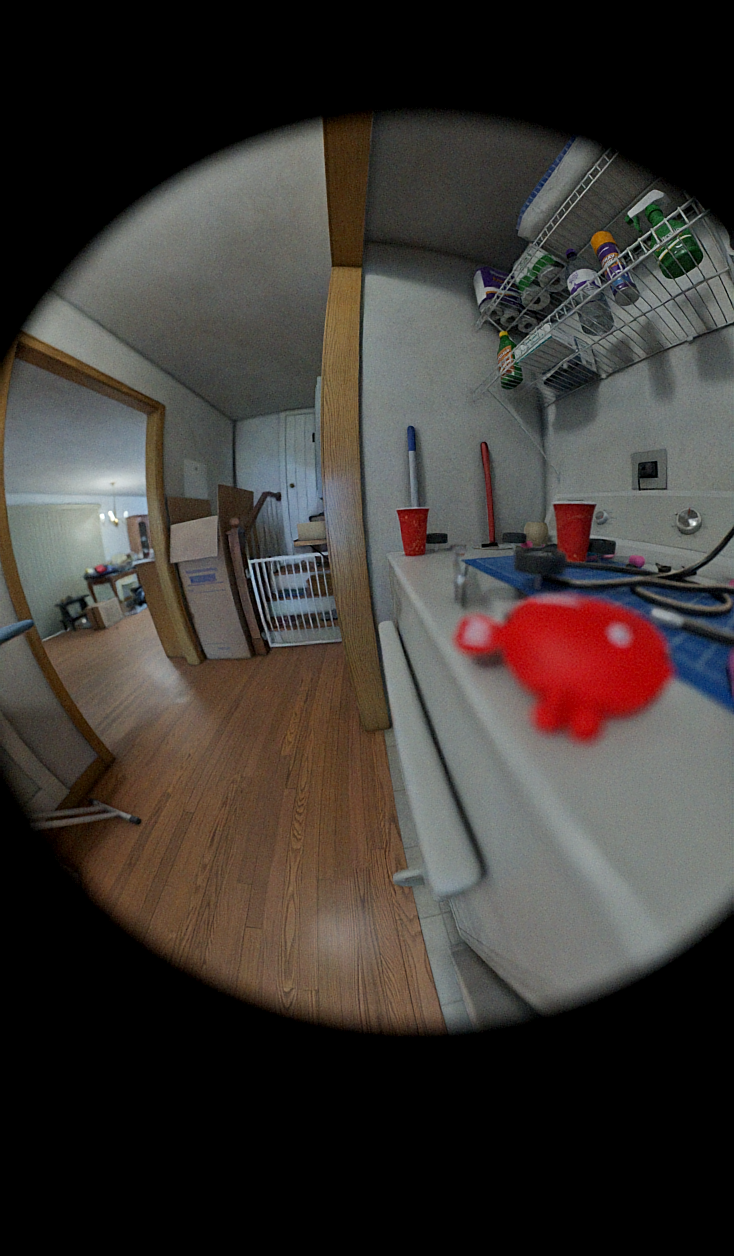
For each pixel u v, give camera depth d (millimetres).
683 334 175
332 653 1638
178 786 426
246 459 2026
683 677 71
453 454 758
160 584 1187
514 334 673
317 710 1060
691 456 293
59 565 1132
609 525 437
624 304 184
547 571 207
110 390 408
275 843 372
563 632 93
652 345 265
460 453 763
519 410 769
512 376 589
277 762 706
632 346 318
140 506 3068
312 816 504
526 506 873
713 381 171
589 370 454
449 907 233
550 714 69
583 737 58
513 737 75
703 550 219
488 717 90
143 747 503
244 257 311
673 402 288
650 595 162
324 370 572
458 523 822
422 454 735
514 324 598
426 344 627
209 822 353
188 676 1137
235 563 1364
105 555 2122
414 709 249
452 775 160
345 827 483
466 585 281
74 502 1368
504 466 811
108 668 901
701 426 243
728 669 58
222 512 1266
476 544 858
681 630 109
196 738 694
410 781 158
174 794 386
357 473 686
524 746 69
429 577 326
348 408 624
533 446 819
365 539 760
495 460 798
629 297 164
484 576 317
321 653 1633
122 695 733
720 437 208
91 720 439
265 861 301
